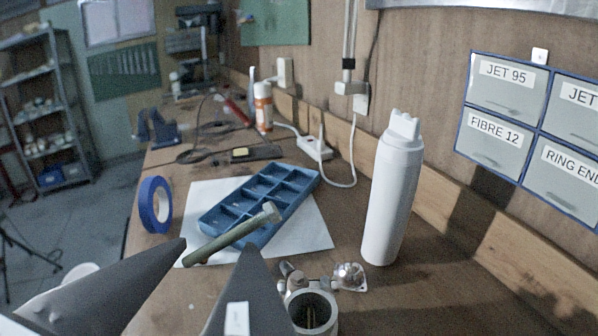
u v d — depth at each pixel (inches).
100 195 84.34
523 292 11.81
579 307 7.97
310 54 33.85
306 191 23.37
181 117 50.50
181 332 11.88
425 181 19.61
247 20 49.36
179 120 48.58
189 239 18.92
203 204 23.17
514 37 10.37
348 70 23.44
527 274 11.58
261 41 50.02
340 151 31.37
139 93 100.33
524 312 10.98
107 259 56.12
